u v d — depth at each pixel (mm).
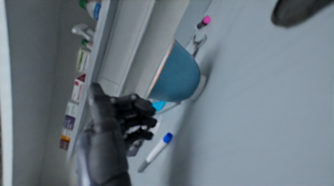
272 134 84
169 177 186
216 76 190
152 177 250
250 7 190
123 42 592
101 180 108
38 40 564
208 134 146
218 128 135
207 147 137
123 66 640
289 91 87
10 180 805
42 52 607
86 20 613
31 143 841
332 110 65
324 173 59
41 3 512
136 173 390
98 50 554
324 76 74
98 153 115
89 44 588
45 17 548
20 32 490
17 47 502
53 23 593
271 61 111
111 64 641
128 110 190
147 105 172
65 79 754
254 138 94
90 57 568
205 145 142
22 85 591
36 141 879
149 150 368
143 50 652
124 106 175
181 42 602
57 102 829
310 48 88
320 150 63
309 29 94
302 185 63
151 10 532
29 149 852
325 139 63
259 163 84
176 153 199
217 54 224
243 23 188
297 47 96
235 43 182
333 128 62
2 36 431
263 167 81
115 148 120
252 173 85
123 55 617
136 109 191
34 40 548
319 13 94
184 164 164
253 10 178
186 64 190
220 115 141
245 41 161
